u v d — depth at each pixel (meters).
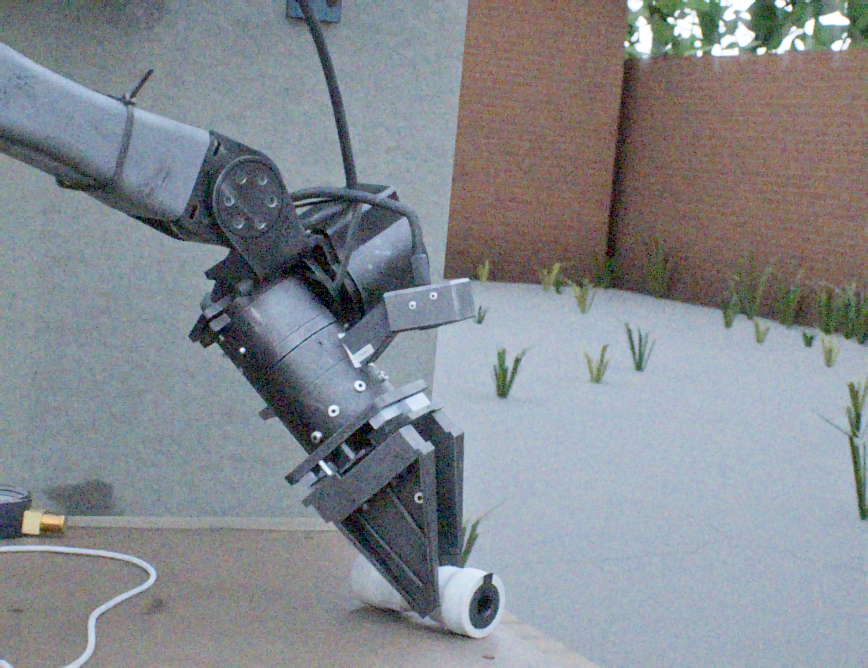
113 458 1.294
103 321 1.282
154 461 1.306
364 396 1.035
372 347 1.043
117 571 1.118
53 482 1.280
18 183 1.250
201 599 1.067
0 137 0.929
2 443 1.263
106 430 1.291
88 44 1.260
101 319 1.282
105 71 1.266
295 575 1.148
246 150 1.011
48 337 1.268
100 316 1.281
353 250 1.072
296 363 1.035
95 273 1.277
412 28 1.350
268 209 1.016
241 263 1.055
